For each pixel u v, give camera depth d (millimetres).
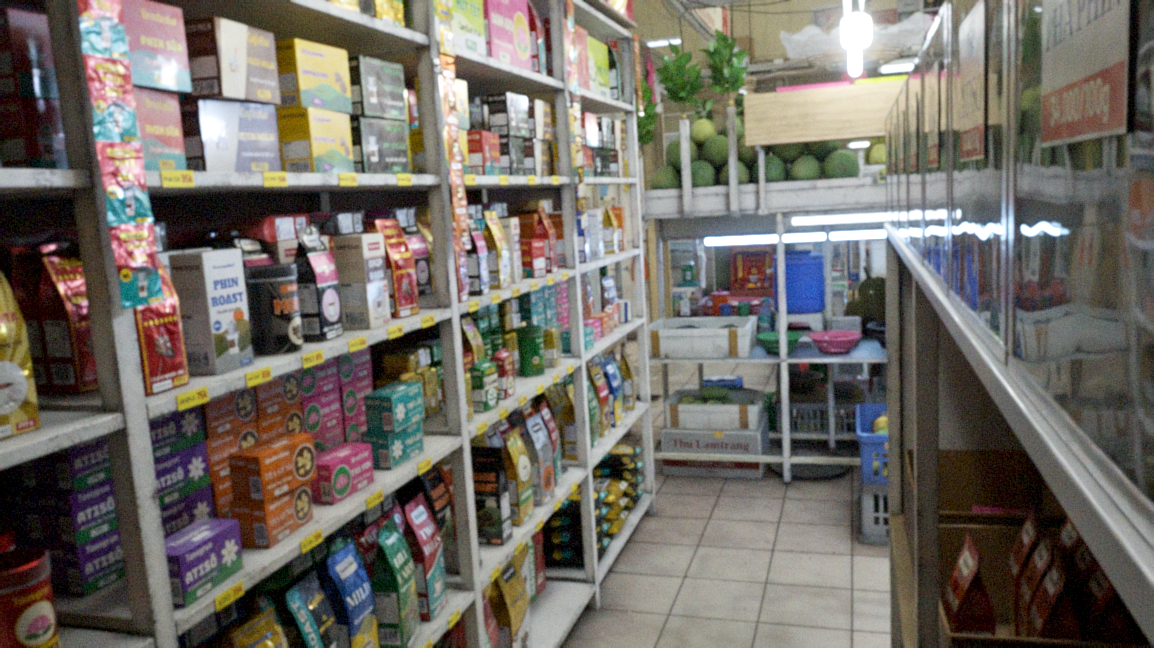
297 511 1492
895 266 2207
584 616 3024
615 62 3526
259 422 1649
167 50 1211
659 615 2998
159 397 1177
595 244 3231
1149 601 234
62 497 1254
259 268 1437
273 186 1430
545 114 2704
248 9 1479
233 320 1349
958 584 1433
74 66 1040
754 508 3942
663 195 4195
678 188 4240
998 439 2218
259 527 1412
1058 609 1332
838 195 3960
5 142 1213
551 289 3249
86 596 1276
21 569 1004
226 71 1319
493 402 2280
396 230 1892
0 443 974
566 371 2776
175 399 1180
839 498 4001
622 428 3457
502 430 2697
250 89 1376
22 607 1008
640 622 2957
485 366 2251
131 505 1117
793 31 11135
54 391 1237
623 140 3617
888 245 2204
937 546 1222
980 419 2223
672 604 3075
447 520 2269
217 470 1539
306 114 1512
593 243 3232
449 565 2219
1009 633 1608
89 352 1240
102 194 1071
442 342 2014
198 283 1299
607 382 3452
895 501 2295
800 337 4218
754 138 3837
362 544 1907
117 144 1056
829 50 5688
